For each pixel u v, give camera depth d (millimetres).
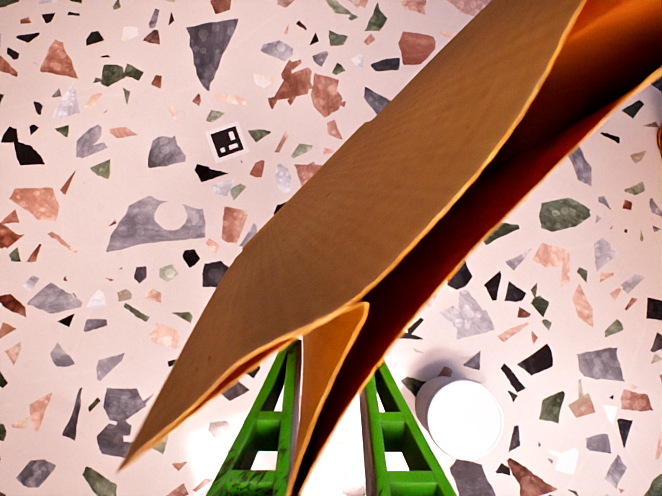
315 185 146
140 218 582
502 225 589
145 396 549
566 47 71
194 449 541
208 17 627
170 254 576
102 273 571
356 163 104
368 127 140
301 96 611
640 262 585
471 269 580
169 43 620
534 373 561
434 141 63
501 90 52
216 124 603
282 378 133
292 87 613
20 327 559
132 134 599
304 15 630
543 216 592
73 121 600
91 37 619
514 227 589
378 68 620
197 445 541
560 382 560
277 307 55
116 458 538
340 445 544
